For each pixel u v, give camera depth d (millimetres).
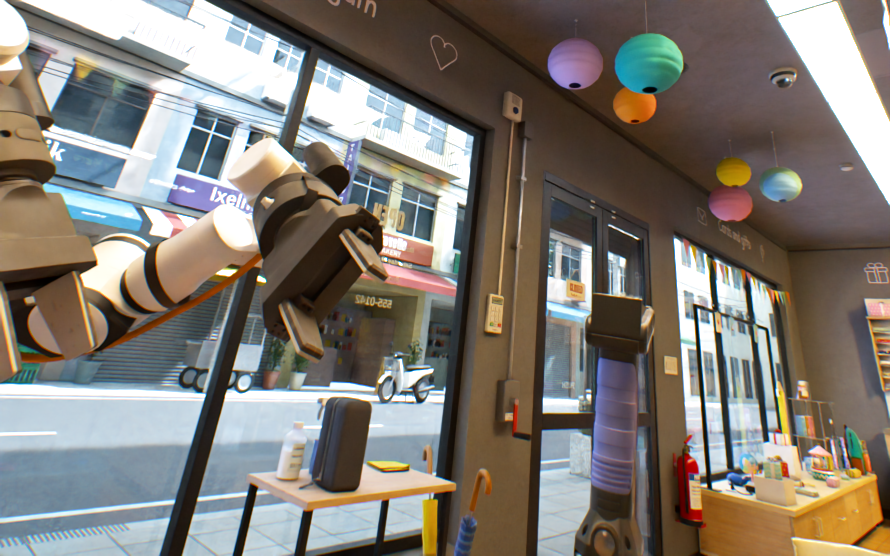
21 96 411
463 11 3095
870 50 3054
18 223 370
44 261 371
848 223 6205
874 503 5220
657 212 4525
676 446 3845
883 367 6304
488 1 2985
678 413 3982
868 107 3644
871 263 6792
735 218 4430
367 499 1584
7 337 332
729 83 3552
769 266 6673
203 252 592
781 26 2921
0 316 334
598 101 3979
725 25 2975
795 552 695
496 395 2612
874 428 6172
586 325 438
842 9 2742
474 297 2701
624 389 420
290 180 539
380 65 2534
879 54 3082
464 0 2998
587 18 3041
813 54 3132
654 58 2475
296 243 463
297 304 430
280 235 482
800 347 6886
